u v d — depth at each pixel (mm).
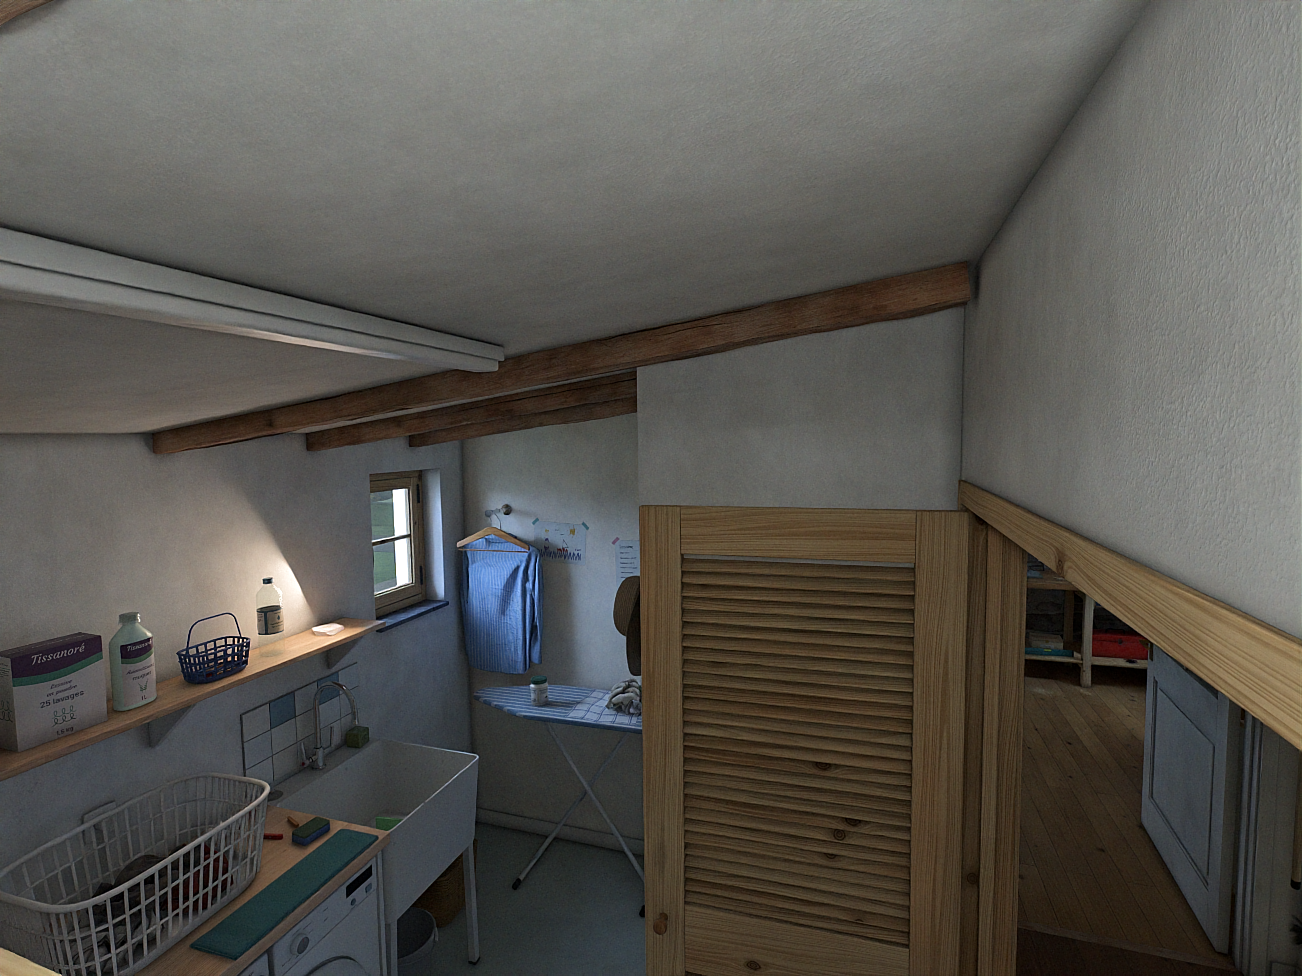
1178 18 454
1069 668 5873
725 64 507
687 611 1517
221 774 1978
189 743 2108
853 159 715
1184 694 3009
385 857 2129
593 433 3263
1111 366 572
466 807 2542
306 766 2554
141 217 622
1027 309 872
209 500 2165
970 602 1361
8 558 1658
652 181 699
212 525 2176
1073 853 3304
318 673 2606
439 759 2682
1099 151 607
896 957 1416
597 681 3356
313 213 664
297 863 1926
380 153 567
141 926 1596
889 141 682
